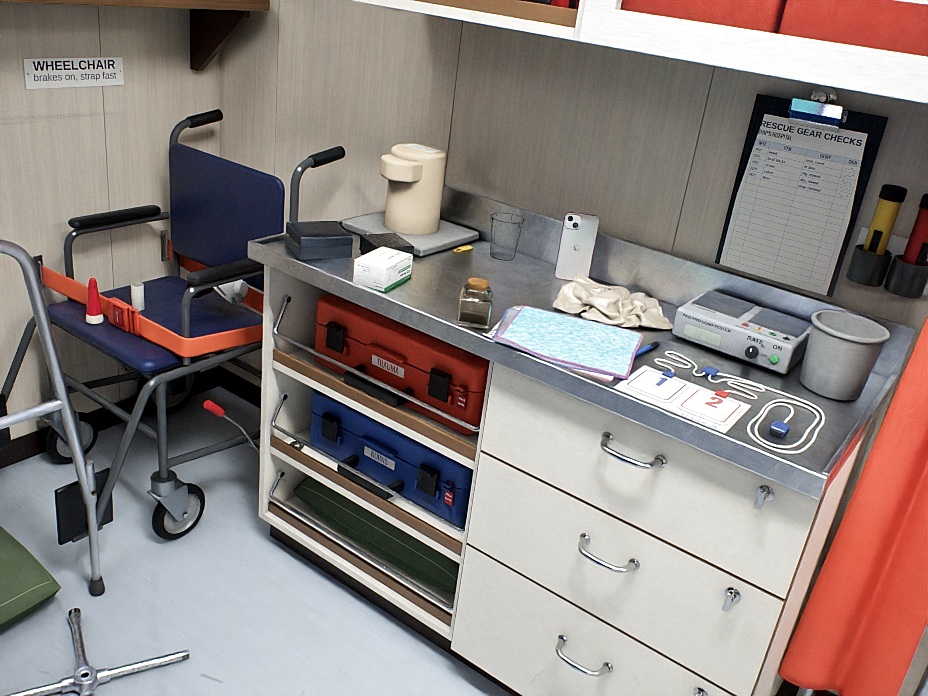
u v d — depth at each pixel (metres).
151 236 2.443
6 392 2.130
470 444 1.650
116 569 2.003
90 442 2.386
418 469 1.792
